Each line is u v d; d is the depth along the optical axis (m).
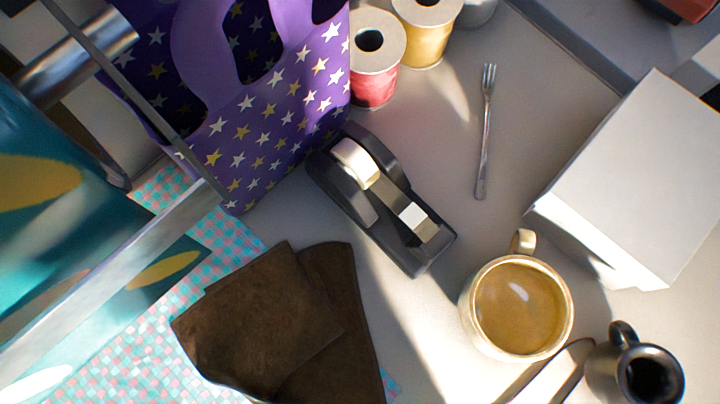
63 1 0.323
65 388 0.470
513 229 0.510
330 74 0.415
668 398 0.399
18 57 0.329
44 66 0.214
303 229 0.511
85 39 0.199
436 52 0.537
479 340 0.431
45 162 0.182
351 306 0.488
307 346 0.462
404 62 0.556
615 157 0.432
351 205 0.460
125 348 0.480
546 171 0.526
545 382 0.471
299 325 0.466
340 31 0.371
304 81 0.392
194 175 0.377
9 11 0.295
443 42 0.526
